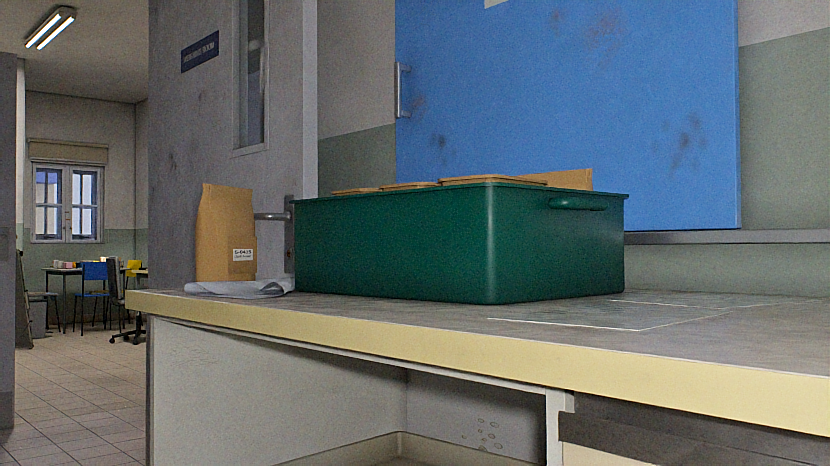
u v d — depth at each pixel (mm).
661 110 1047
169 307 1001
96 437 3589
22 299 6720
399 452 1251
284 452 1309
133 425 3827
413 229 880
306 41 1593
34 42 6652
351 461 1171
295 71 1608
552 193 870
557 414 530
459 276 822
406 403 1506
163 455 1161
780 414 369
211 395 1218
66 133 9151
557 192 878
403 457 1239
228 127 1870
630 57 1088
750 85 981
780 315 663
